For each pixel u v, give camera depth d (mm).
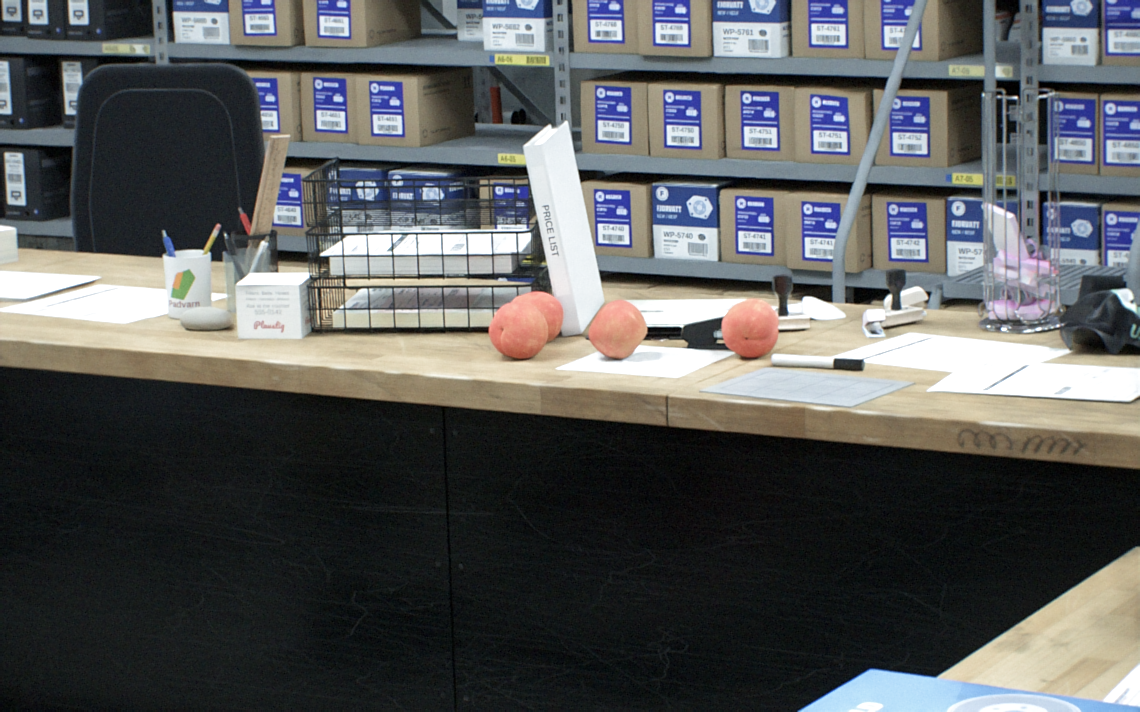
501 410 4548
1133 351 4596
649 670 4562
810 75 7344
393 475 4725
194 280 5089
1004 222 4762
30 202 8240
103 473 5004
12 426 5081
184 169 6957
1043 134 8425
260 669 4918
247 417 4842
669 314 4985
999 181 6877
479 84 9250
